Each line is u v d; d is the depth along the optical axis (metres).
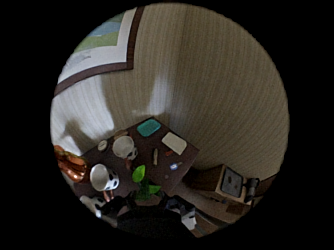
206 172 0.552
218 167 0.418
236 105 0.220
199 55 0.218
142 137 0.297
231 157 0.320
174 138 0.288
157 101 0.421
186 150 0.272
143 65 0.207
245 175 0.189
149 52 0.175
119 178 0.122
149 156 0.227
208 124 0.403
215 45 0.118
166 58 0.257
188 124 0.536
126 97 0.243
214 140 0.409
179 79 0.402
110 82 0.147
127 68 0.155
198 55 0.222
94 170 0.068
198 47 0.185
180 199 0.055
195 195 0.444
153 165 0.200
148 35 0.097
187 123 0.539
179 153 0.250
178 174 0.182
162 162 0.216
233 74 0.158
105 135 0.220
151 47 0.159
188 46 0.212
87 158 0.100
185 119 0.536
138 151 0.234
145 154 0.231
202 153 0.550
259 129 0.124
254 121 0.149
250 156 0.179
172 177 0.172
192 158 0.240
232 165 0.318
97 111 0.151
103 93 0.145
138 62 0.181
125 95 0.233
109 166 0.139
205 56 0.202
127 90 0.228
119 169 0.149
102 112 0.174
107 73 0.115
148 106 0.384
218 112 0.320
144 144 0.268
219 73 0.212
